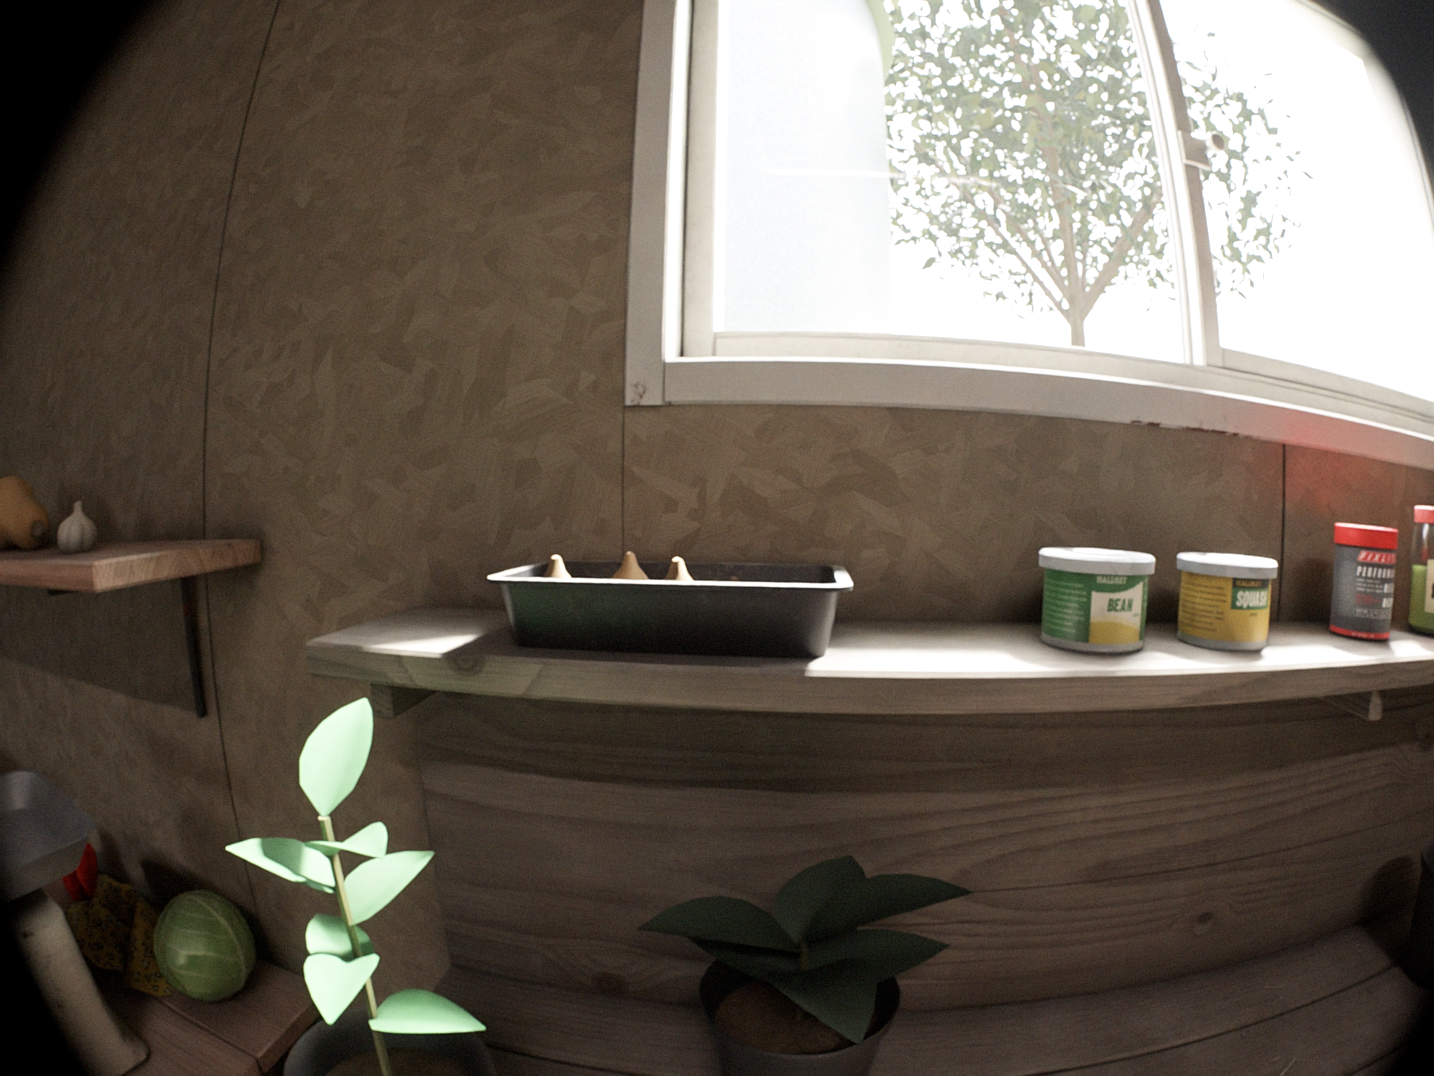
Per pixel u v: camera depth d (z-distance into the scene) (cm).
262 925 74.2
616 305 62.2
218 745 71.8
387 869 37.7
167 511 69.6
